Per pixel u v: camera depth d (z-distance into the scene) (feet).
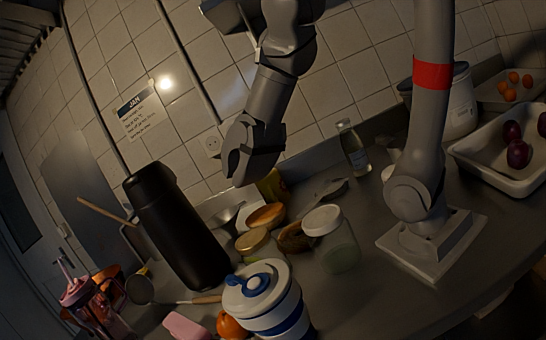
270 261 0.919
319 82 2.561
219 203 2.893
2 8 1.217
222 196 2.867
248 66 2.538
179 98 2.647
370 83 2.538
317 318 0.977
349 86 2.559
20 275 3.863
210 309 1.372
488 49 2.291
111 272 3.029
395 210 0.907
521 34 1.733
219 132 2.625
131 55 2.509
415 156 0.851
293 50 0.993
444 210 0.915
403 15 2.294
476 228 0.859
